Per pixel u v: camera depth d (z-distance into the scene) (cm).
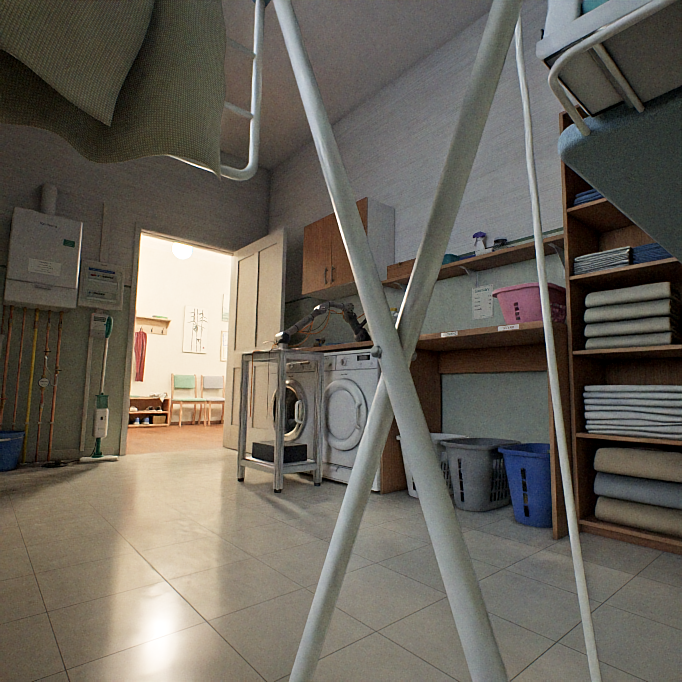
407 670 89.4
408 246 325.2
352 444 260.1
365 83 356.2
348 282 327.9
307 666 31.0
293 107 387.8
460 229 290.5
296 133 426.6
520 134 262.7
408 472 243.2
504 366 252.8
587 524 179.8
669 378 194.8
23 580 128.2
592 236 216.9
